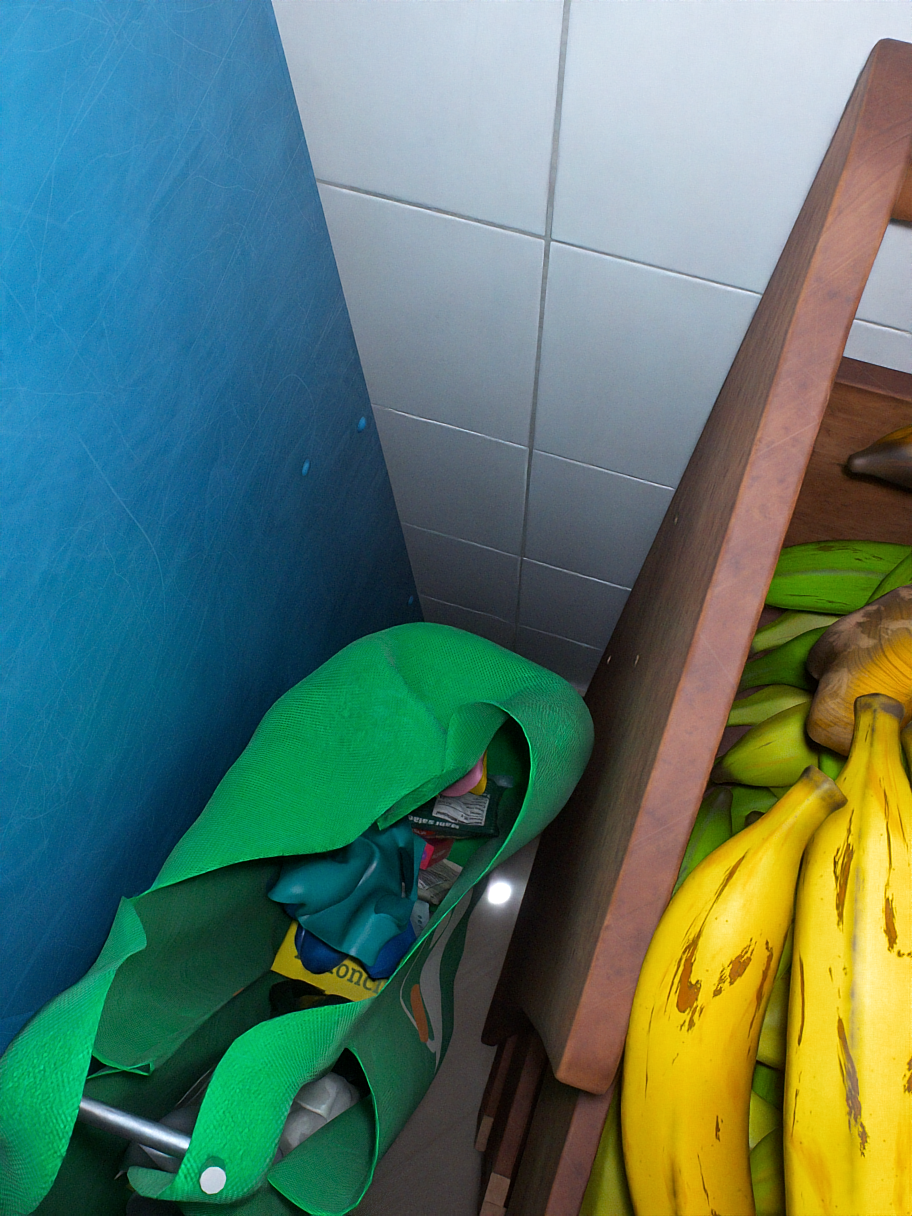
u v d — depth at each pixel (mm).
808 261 328
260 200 429
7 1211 331
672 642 398
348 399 645
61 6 271
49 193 290
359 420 685
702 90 400
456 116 457
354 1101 770
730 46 377
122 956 391
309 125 495
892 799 329
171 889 511
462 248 551
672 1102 323
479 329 624
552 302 572
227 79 371
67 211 301
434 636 620
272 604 618
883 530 575
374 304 635
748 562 330
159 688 482
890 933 304
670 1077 323
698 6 366
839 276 320
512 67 420
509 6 391
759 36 369
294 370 532
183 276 383
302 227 484
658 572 610
